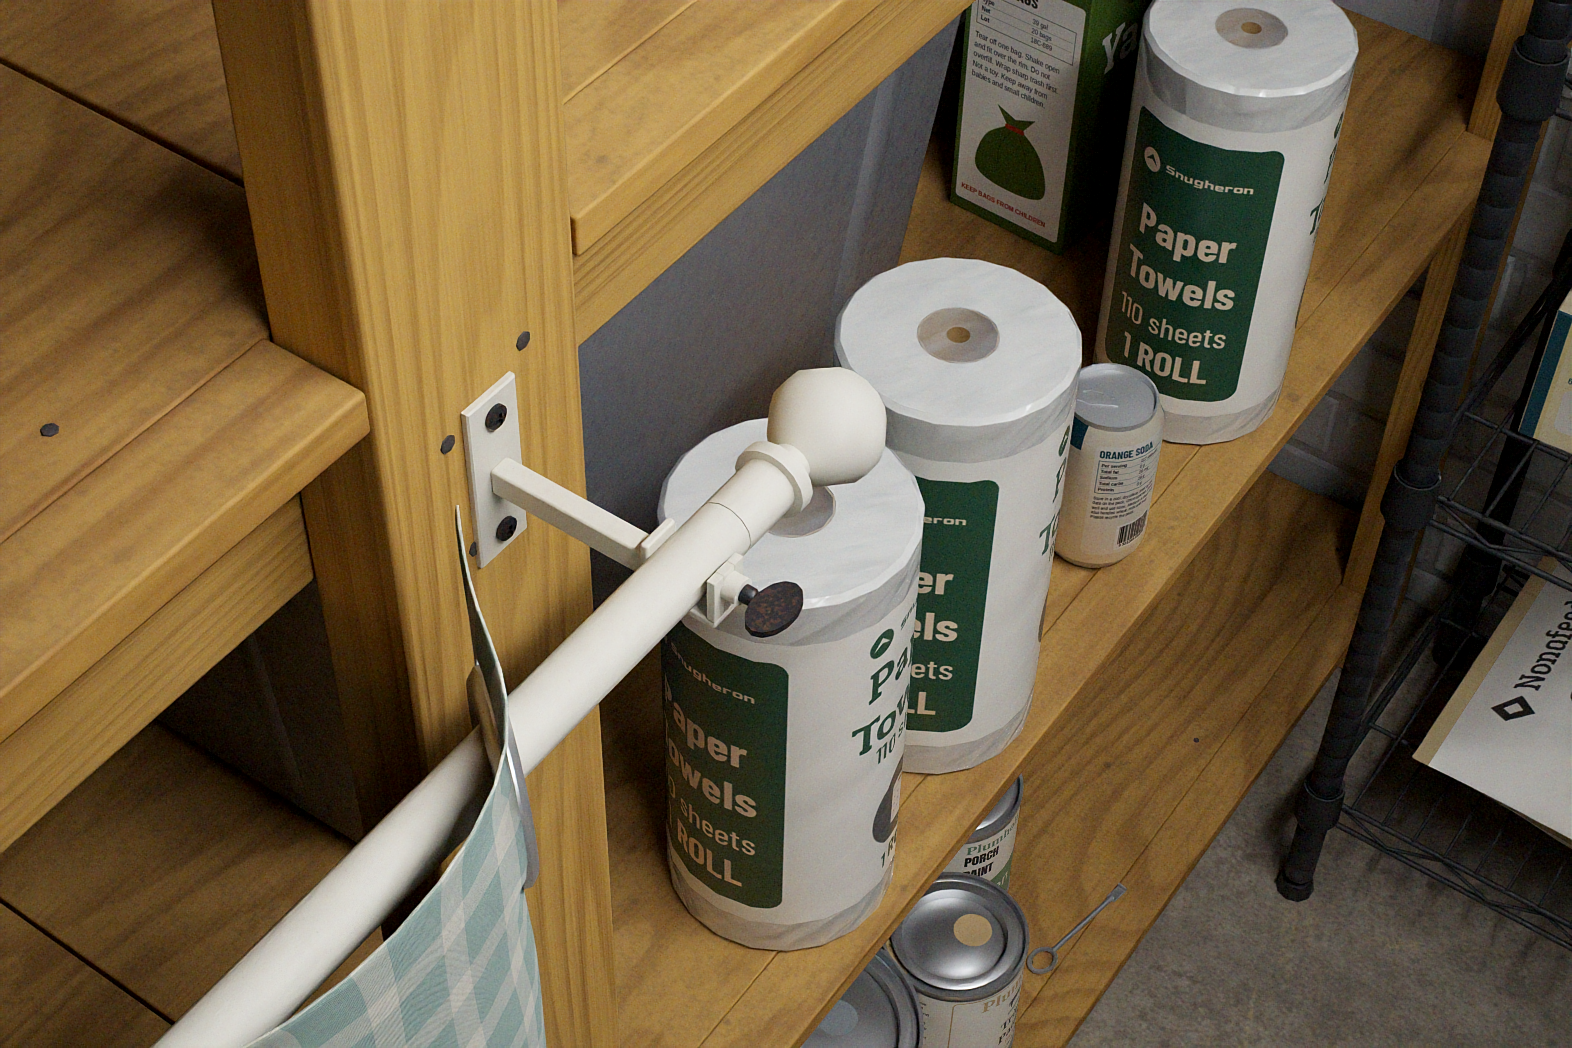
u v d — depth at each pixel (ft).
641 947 4.195
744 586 2.245
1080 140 5.270
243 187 2.350
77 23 2.516
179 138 2.385
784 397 2.381
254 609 2.371
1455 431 5.777
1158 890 6.294
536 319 2.330
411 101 2.006
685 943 4.203
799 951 4.196
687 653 3.716
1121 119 5.401
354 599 2.403
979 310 3.979
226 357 2.167
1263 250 4.693
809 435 2.354
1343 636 6.912
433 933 1.918
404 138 2.021
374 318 2.100
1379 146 5.800
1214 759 6.596
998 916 5.770
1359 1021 6.428
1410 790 6.965
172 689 2.313
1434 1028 6.417
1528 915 6.672
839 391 2.361
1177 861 6.359
